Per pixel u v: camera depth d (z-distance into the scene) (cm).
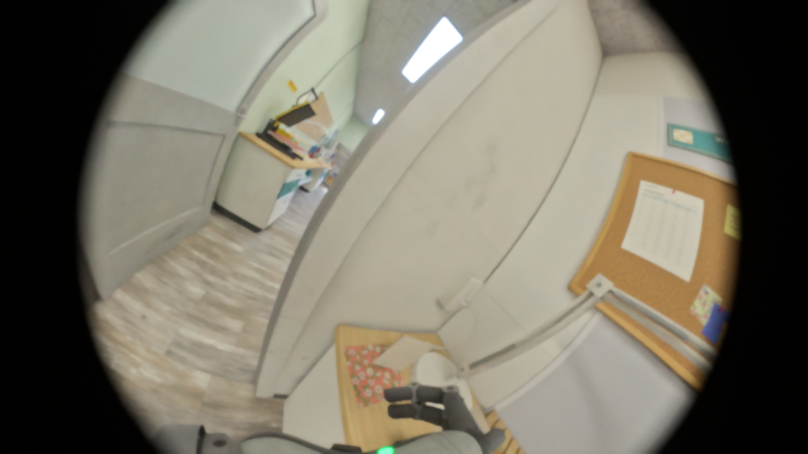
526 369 25.5
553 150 35.0
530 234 42.1
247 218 111.0
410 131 19.1
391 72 174.5
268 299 83.8
